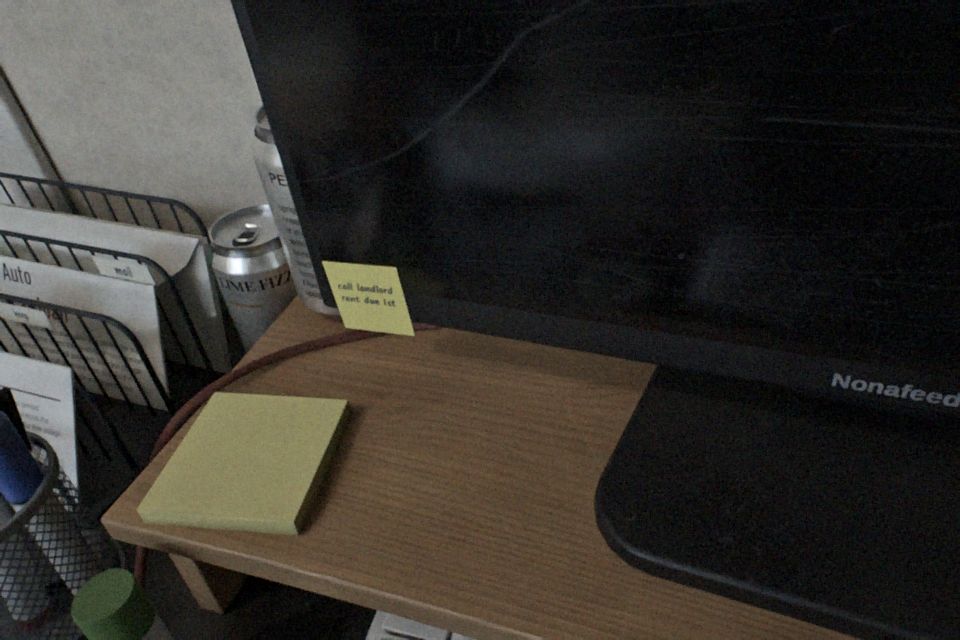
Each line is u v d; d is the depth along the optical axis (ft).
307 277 1.403
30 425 1.540
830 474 1.033
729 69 0.751
